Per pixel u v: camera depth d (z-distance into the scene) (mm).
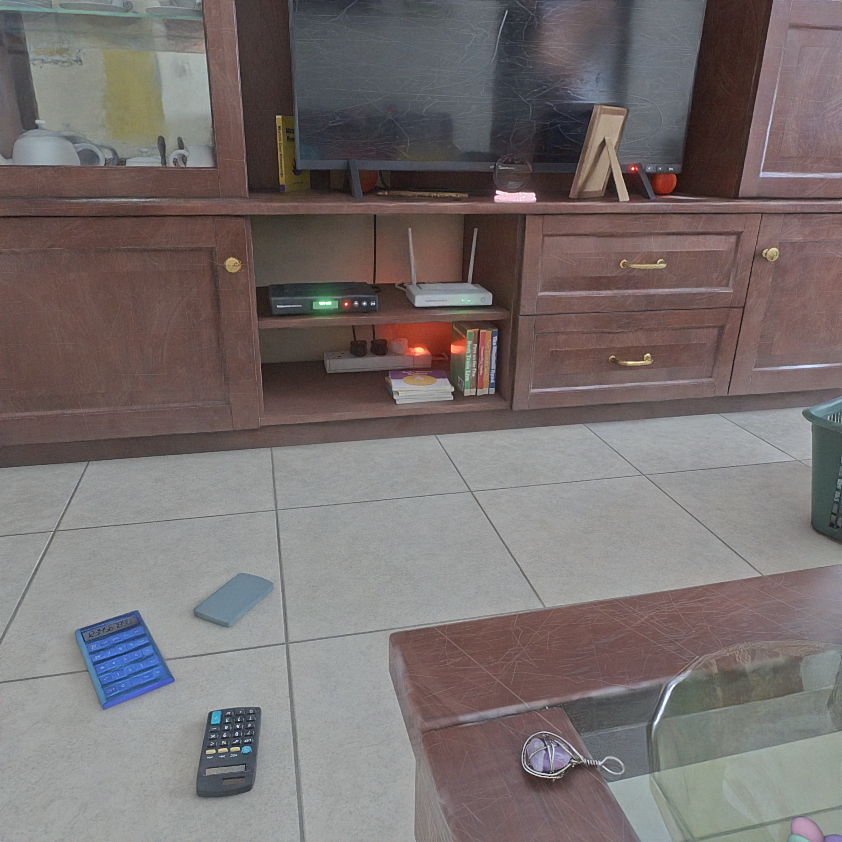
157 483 1459
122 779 783
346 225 1923
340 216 1911
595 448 1667
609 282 1634
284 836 722
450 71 1544
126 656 954
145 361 1453
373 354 1926
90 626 1012
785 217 1672
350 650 989
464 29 1519
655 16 1601
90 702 889
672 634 373
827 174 1758
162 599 1091
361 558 1208
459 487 1465
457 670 345
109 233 1348
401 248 1981
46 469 1511
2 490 1418
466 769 290
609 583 1152
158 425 1508
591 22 1574
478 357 1710
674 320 1706
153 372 1465
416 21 1492
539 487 1472
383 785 782
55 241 1332
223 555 1210
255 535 1273
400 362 1925
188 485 1453
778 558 1231
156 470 1516
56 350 1405
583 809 274
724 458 1626
